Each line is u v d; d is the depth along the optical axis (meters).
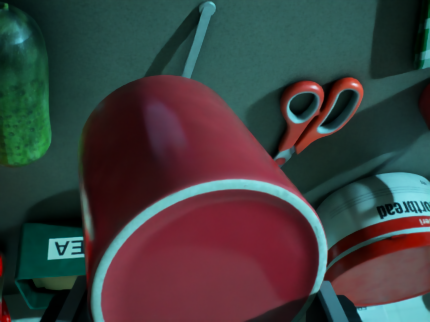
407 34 0.397
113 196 0.151
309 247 0.161
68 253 0.530
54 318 0.158
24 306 0.691
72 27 0.351
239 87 0.421
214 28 0.368
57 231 0.545
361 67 0.420
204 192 0.138
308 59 0.405
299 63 0.408
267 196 0.145
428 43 0.391
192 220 0.143
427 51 0.398
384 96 0.455
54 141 0.448
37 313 0.684
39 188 0.503
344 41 0.394
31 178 0.488
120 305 0.151
